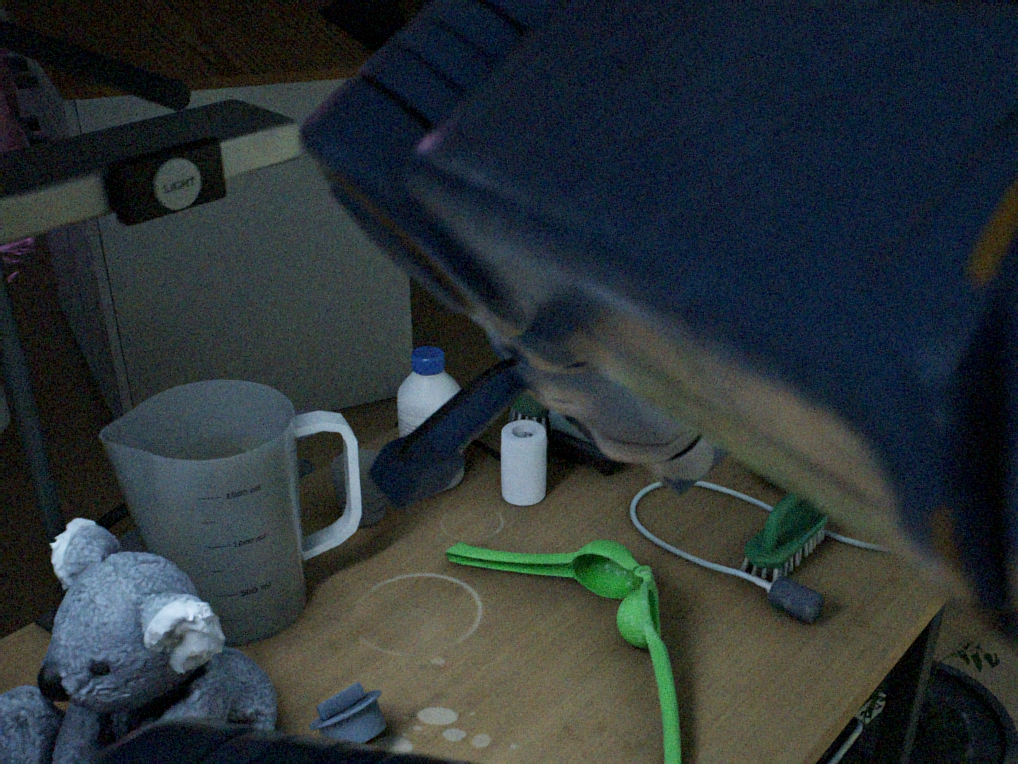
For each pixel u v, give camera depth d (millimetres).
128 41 2483
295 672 1004
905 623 1131
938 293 118
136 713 867
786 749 983
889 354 120
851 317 125
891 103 147
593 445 1274
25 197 564
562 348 336
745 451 192
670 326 158
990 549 124
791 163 151
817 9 174
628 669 1044
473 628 1069
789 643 1092
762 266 140
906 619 1136
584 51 215
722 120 169
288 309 2655
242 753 287
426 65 266
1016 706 2217
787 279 136
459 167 217
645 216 164
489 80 235
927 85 145
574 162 188
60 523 973
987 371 115
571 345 247
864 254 130
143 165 598
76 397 2788
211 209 2457
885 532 161
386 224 268
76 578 827
